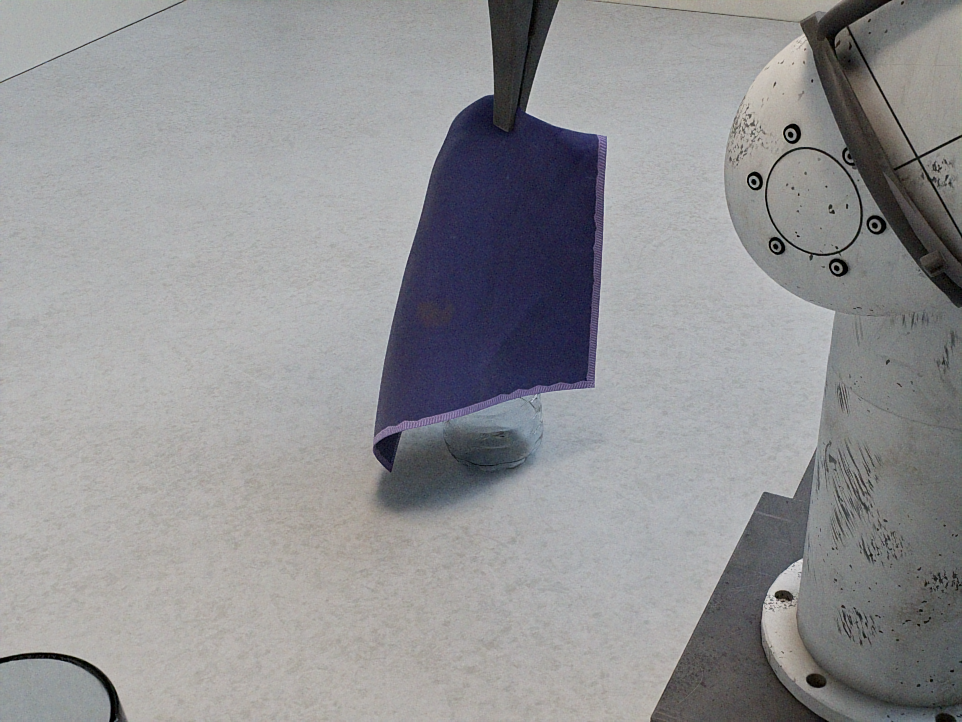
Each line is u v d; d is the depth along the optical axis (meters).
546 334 0.731
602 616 0.681
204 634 0.680
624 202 1.112
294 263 1.037
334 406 0.859
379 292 0.991
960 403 0.479
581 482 0.779
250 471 0.801
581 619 0.679
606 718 0.621
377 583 0.709
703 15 1.548
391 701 0.635
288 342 0.932
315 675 0.652
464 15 1.583
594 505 0.760
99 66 1.467
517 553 0.726
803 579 0.588
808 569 0.577
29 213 1.136
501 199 0.693
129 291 1.007
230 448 0.822
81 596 0.709
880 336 0.491
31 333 0.956
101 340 0.944
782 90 0.396
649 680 0.641
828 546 0.552
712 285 0.982
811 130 0.388
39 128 1.309
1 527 0.763
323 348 0.923
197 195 1.156
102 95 1.386
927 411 0.485
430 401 0.701
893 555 0.525
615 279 0.995
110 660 0.666
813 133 0.387
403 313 0.708
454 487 0.780
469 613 0.686
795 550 0.665
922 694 0.556
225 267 1.036
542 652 0.660
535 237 0.704
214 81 1.411
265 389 0.880
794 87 0.392
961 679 0.552
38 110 1.353
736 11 1.540
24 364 0.919
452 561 0.722
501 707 0.629
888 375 0.490
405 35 1.525
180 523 0.760
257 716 0.630
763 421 0.827
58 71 1.457
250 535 0.748
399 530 0.747
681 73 1.380
